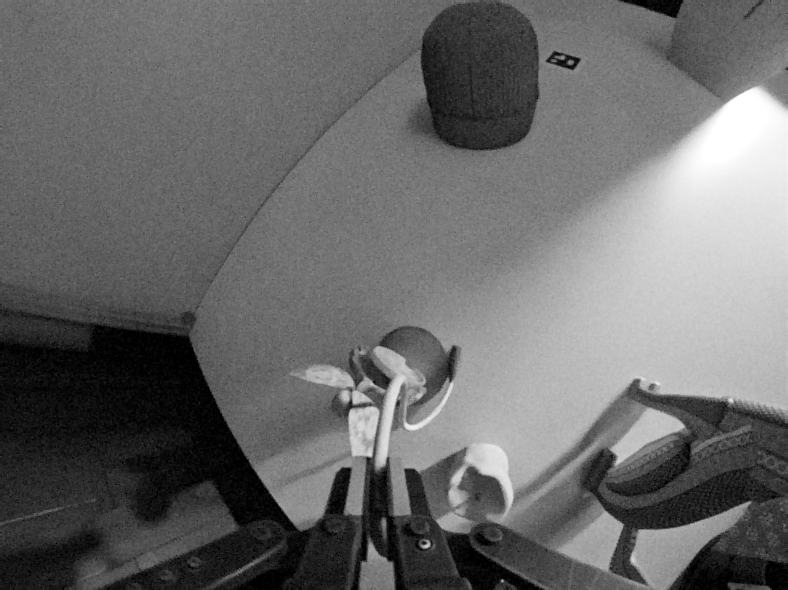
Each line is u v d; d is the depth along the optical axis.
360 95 0.492
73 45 0.097
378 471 0.080
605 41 0.322
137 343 0.489
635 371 0.218
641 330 0.226
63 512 0.133
